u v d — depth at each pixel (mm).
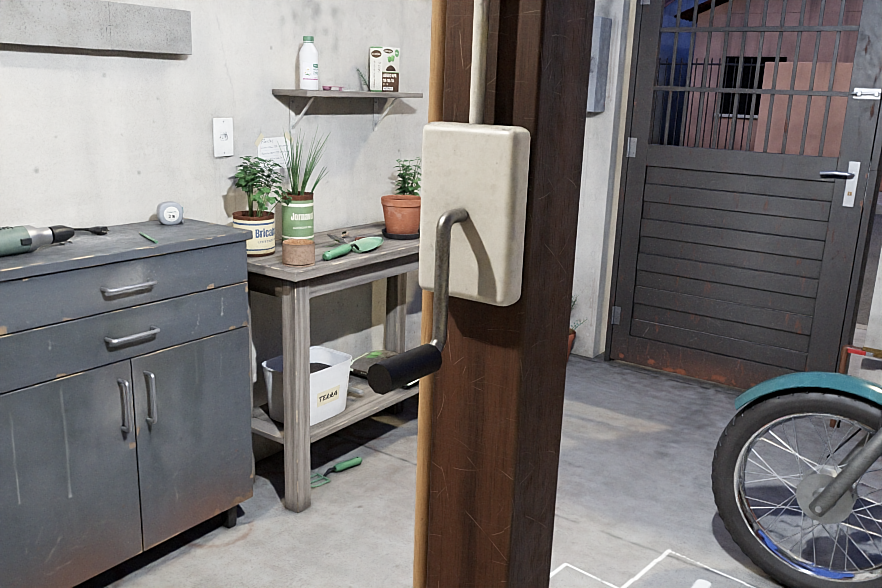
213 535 2425
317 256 2524
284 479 2781
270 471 2834
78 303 1871
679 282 3845
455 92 657
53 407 1865
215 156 2509
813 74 3351
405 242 2800
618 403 3571
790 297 3565
